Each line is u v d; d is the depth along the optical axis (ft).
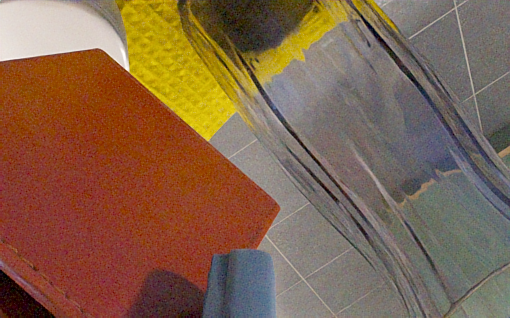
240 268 0.379
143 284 0.397
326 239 7.639
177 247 0.458
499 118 7.412
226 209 0.563
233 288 0.359
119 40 0.886
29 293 0.338
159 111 0.634
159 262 0.428
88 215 0.415
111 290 0.372
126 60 0.911
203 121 1.270
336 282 8.442
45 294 0.336
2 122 0.432
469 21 6.092
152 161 0.538
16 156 0.412
